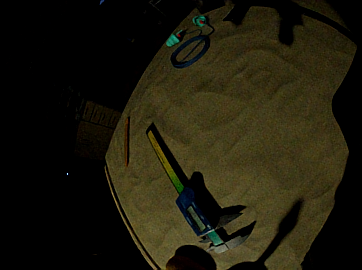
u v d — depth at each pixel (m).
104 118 1.730
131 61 3.096
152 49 2.355
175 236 0.143
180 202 0.138
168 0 1.517
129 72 2.852
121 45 1.639
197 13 0.247
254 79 0.129
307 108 0.083
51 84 1.125
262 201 0.096
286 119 0.099
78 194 1.884
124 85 2.790
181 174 0.165
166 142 0.196
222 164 0.134
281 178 0.090
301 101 0.088
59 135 1.644
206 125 0.159
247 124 0.126
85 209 2.600
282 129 0.100
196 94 0.180
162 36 2.280
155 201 0.183
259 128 0.117
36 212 0.869
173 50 0.255
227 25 0.171
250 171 0.113
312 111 0.078
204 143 0.155
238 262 0.079
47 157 1.498
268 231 0.078
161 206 0.173
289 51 0.097
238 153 0.126
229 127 0.139
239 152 0.125
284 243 0.059
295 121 0.092
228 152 0.133
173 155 0.181
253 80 0.129
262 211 0.092
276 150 0.101
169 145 0.191
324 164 0.060
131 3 1.260
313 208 0.054
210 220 0.112
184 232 0.137
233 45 0.156
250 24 0.139
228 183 0.124
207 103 0.165
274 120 0.107
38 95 0.982
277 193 0.088
